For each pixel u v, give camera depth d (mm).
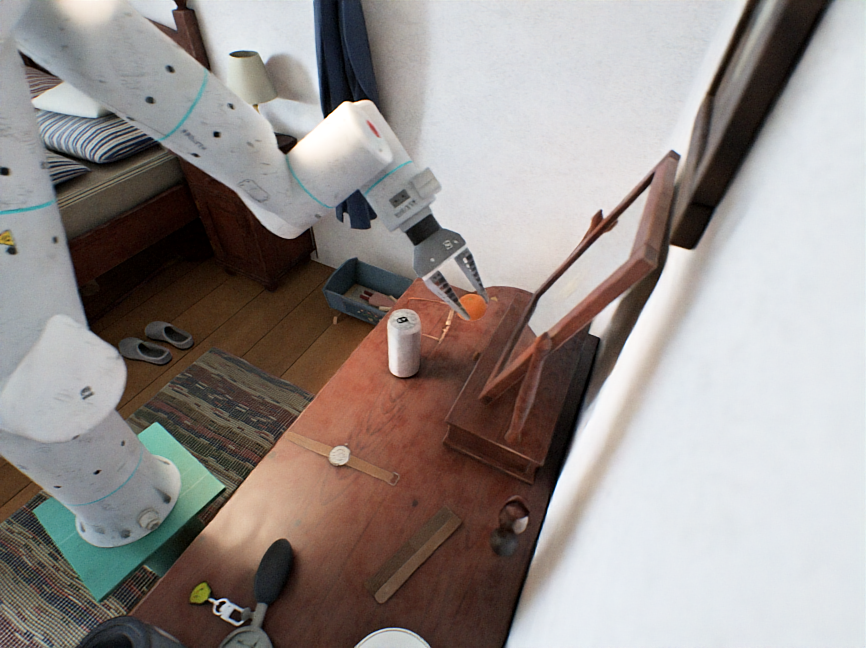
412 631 636
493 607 661
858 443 100
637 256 492
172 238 2744
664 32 1256
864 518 90
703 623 135
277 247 2281
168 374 2004
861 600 84
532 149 1632
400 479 797
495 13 1418
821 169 175
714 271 277
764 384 155
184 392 1929
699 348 247
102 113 1917
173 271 2519
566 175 1634
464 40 1510
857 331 115
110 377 525
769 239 203
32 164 406
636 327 537
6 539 1484
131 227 2006
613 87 1395
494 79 1543
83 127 1921
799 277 159
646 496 241
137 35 450
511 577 690
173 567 684
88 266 1896
